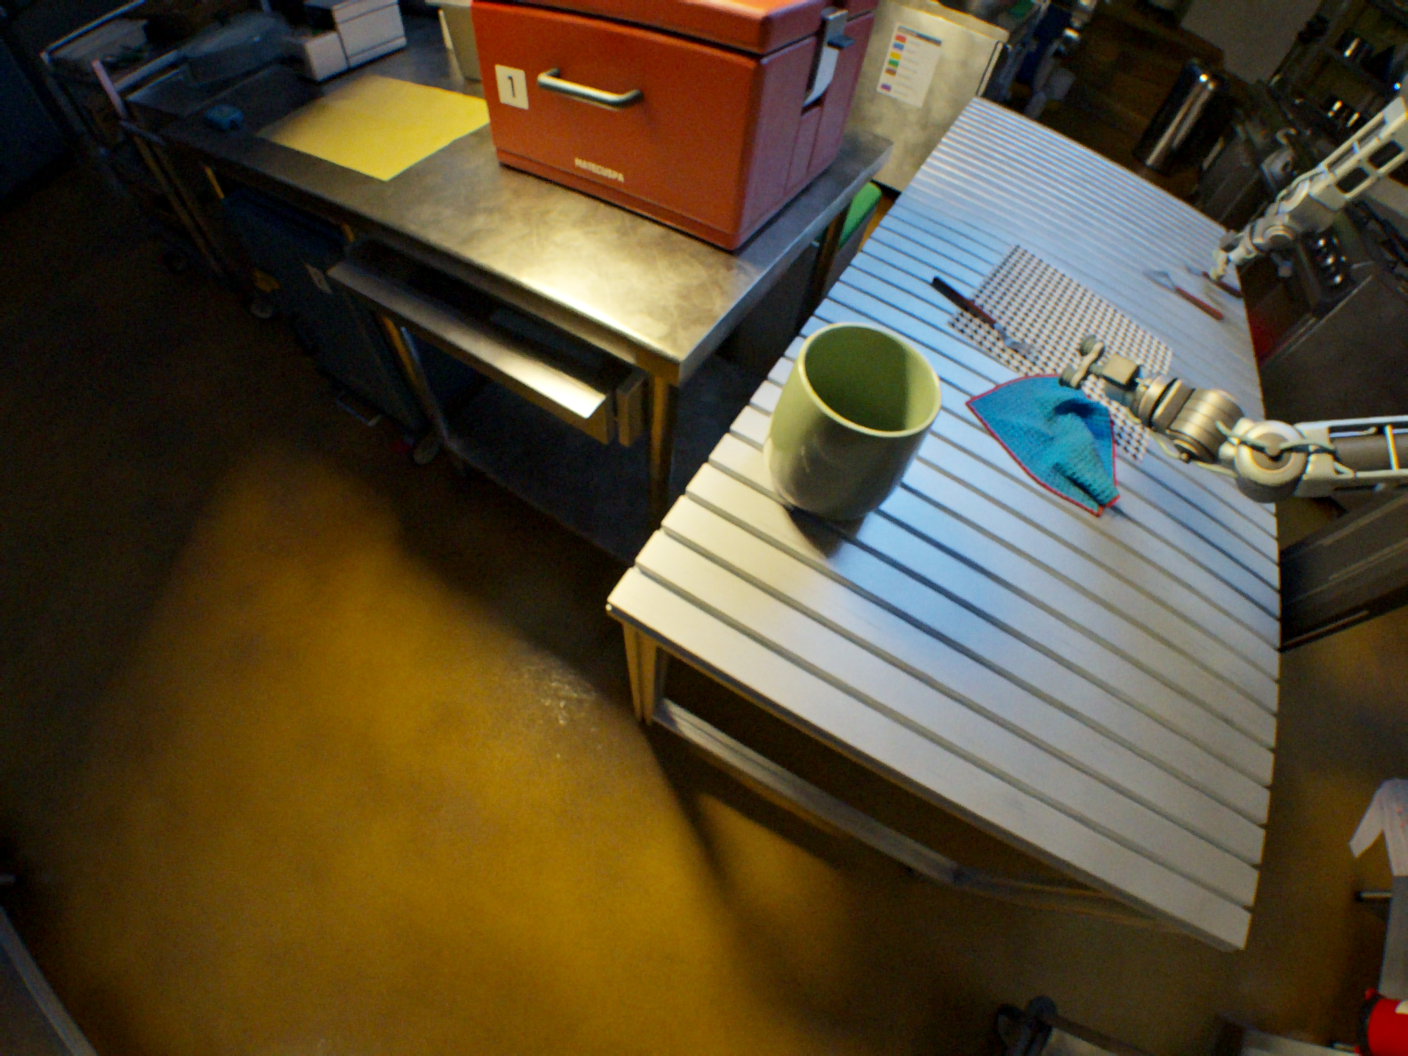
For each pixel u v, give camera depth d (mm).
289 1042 841
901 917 1080
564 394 661
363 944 966
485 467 1294
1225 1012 941
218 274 1535
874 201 1280
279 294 1163
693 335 578
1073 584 574
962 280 805
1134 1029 942
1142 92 3533
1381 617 1542
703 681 1304
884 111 1884
